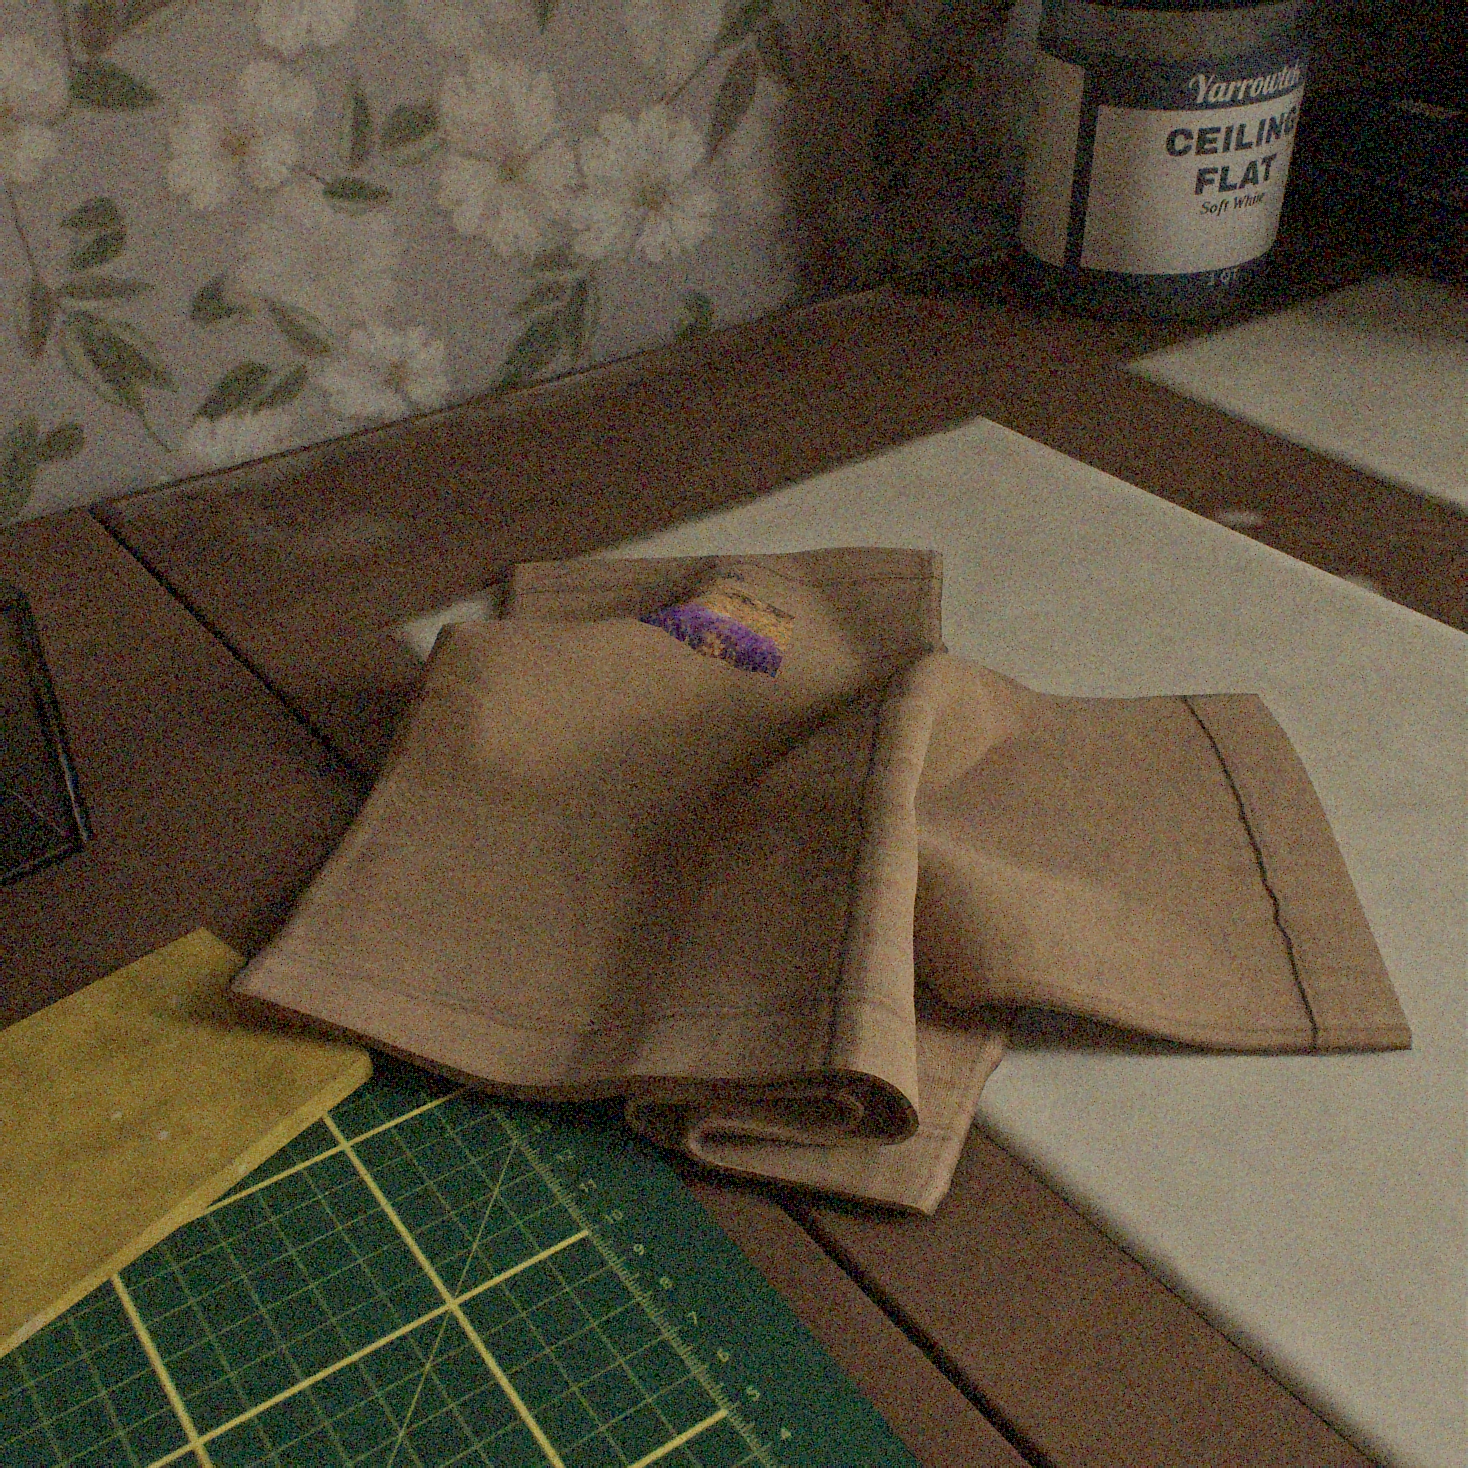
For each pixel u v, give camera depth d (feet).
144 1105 1.287
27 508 2.211
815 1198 1.252
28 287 2.097
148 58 2.065
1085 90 2.428
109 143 2.080
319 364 2.350
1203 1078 1.344
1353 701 1.758
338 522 2.086
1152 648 1.842
